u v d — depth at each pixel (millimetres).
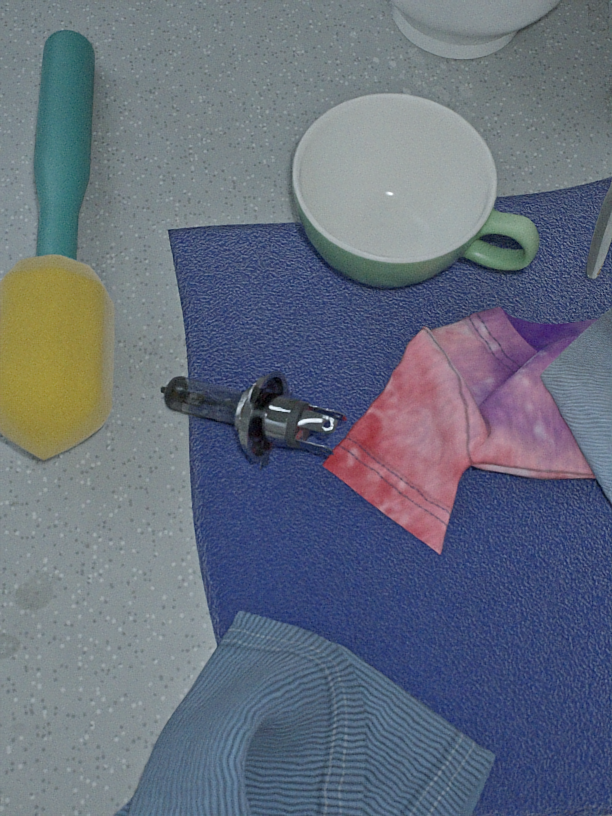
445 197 420
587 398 373
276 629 353
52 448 349
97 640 357
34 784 336
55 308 352
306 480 385
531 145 461
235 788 281
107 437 391
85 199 439
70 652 355
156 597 364
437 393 382
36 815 332
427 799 333
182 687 351
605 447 369
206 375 402
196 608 363
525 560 374
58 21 484
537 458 373
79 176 411
